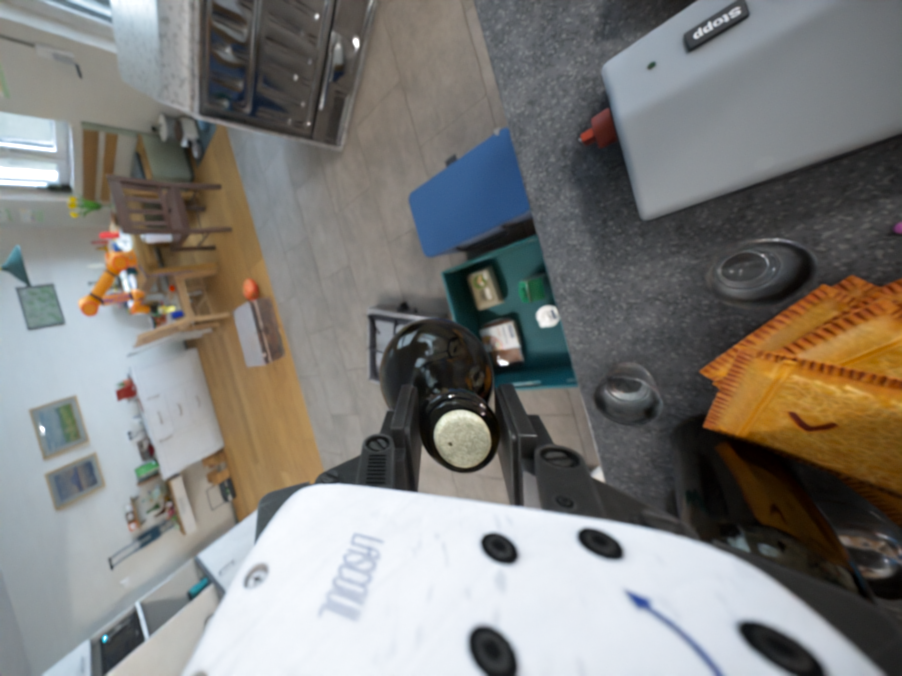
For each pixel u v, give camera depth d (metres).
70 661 2.276
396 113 1.416
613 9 0.318
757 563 0.061
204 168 2.937
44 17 1.877
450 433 0.114
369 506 0.074
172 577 2.859
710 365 0.304
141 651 2.183
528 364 1.227
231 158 2.545
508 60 0.391
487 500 1.502
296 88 1.303
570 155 0.367
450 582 0.052
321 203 1.894
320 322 2.153
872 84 0.202
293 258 2.221
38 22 1.852
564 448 0.090
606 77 0.291
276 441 3.071
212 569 2.751
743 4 0.228
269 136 2.122
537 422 0.112
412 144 1.392
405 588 0.052
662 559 0.051
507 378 1.222
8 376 3.297
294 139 1.416
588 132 0.323
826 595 0.054
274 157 2.132
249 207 2.504
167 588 2.819
